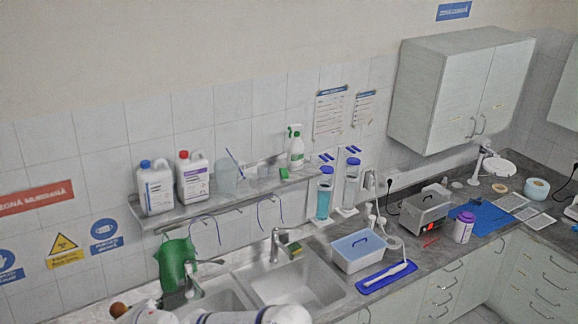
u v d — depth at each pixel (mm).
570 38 3313
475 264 3181
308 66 2370
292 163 2405
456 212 3256
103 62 1807
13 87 1675
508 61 2751
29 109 1737
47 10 1624
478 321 3594
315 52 2354
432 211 2955
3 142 1740
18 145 1774
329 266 2734
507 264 3390
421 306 3010
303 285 2909
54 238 2021
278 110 2393
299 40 2267
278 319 1459
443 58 2443
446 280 3039
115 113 1926
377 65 2640
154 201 2025
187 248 2385
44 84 1727
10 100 1688
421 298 2954
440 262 2812
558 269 3065
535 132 3700
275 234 2618
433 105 2577
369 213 3070
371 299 2531
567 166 3553
